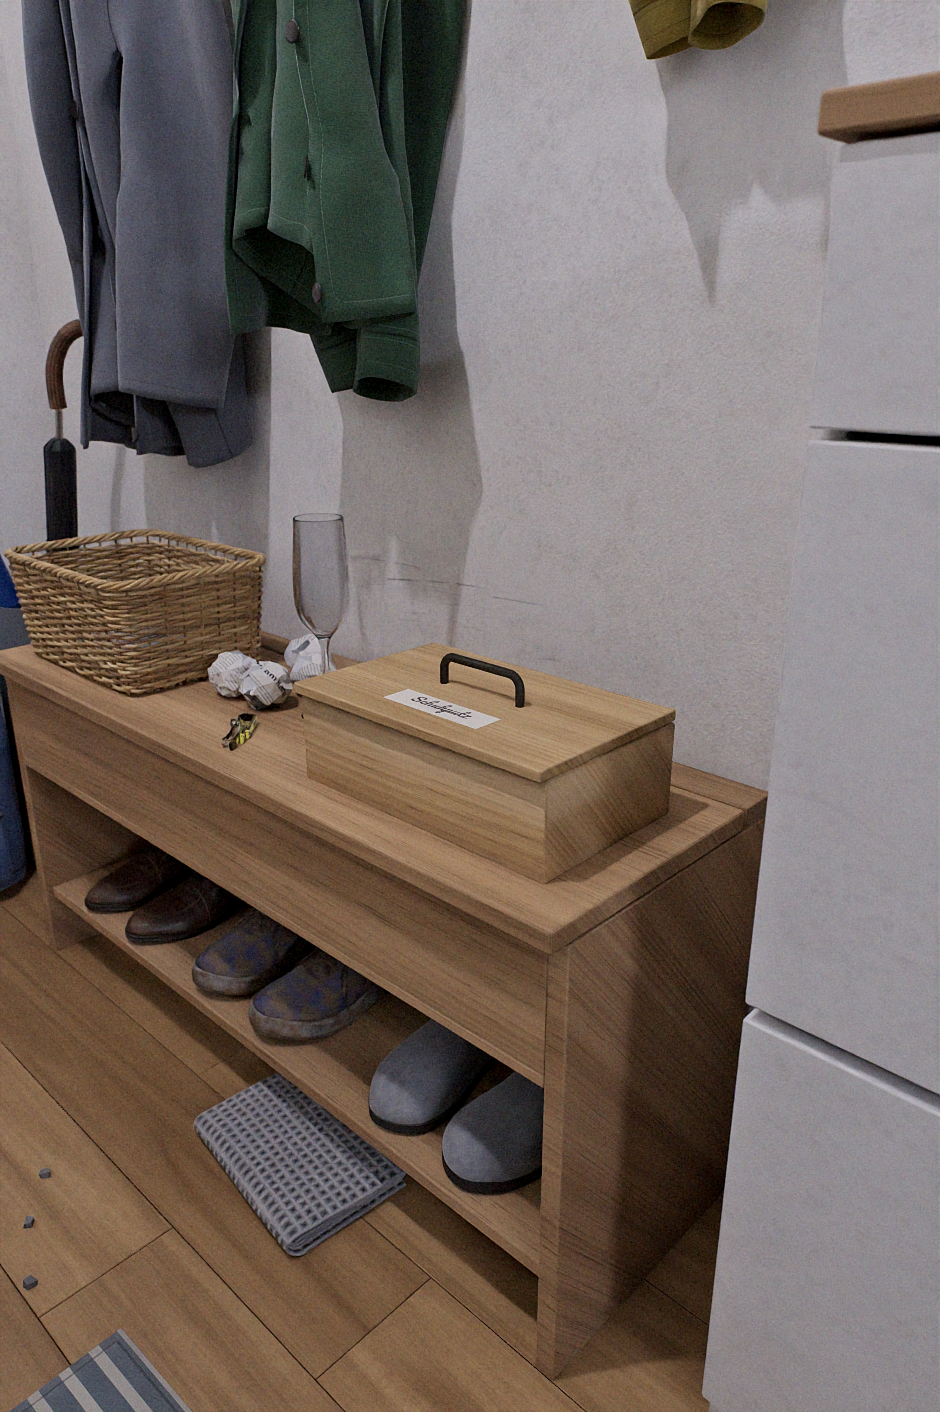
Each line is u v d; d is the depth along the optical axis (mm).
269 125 939
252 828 992
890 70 708
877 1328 653
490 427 1045
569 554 1014
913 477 506
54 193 1188
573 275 930
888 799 558
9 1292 952
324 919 941
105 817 1488
